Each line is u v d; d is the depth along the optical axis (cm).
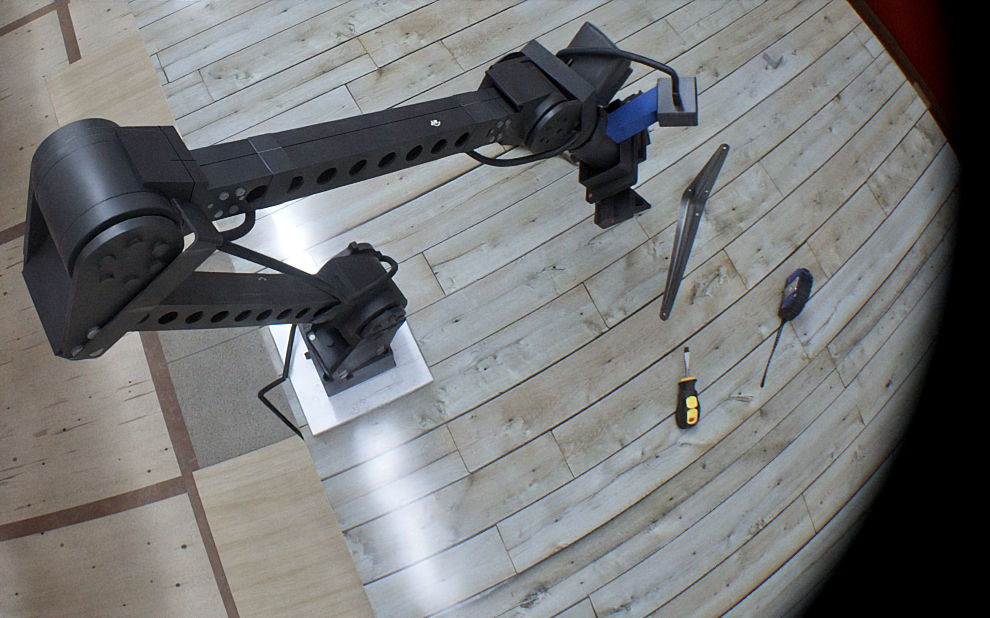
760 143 77.0
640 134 62.4
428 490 71.5
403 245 88.8
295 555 145.5
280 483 156.5
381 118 48.8
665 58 89.3
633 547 58.4
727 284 70.0
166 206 37.7
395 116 49.3
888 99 69.4
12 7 278.1
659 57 89.7
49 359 192.4
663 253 75.7
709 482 58.4
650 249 76.7
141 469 168.3
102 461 172.1
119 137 39.5
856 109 71.7
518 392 74.1
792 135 75.2
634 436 65.7
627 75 57.5
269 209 97.4
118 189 36.9
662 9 93.5
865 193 65.5
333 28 110.6
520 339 77.4
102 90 238.7
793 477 52.9
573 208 83.4
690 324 69.7
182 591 147.6
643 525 59.4
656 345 70.3
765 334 64.4
